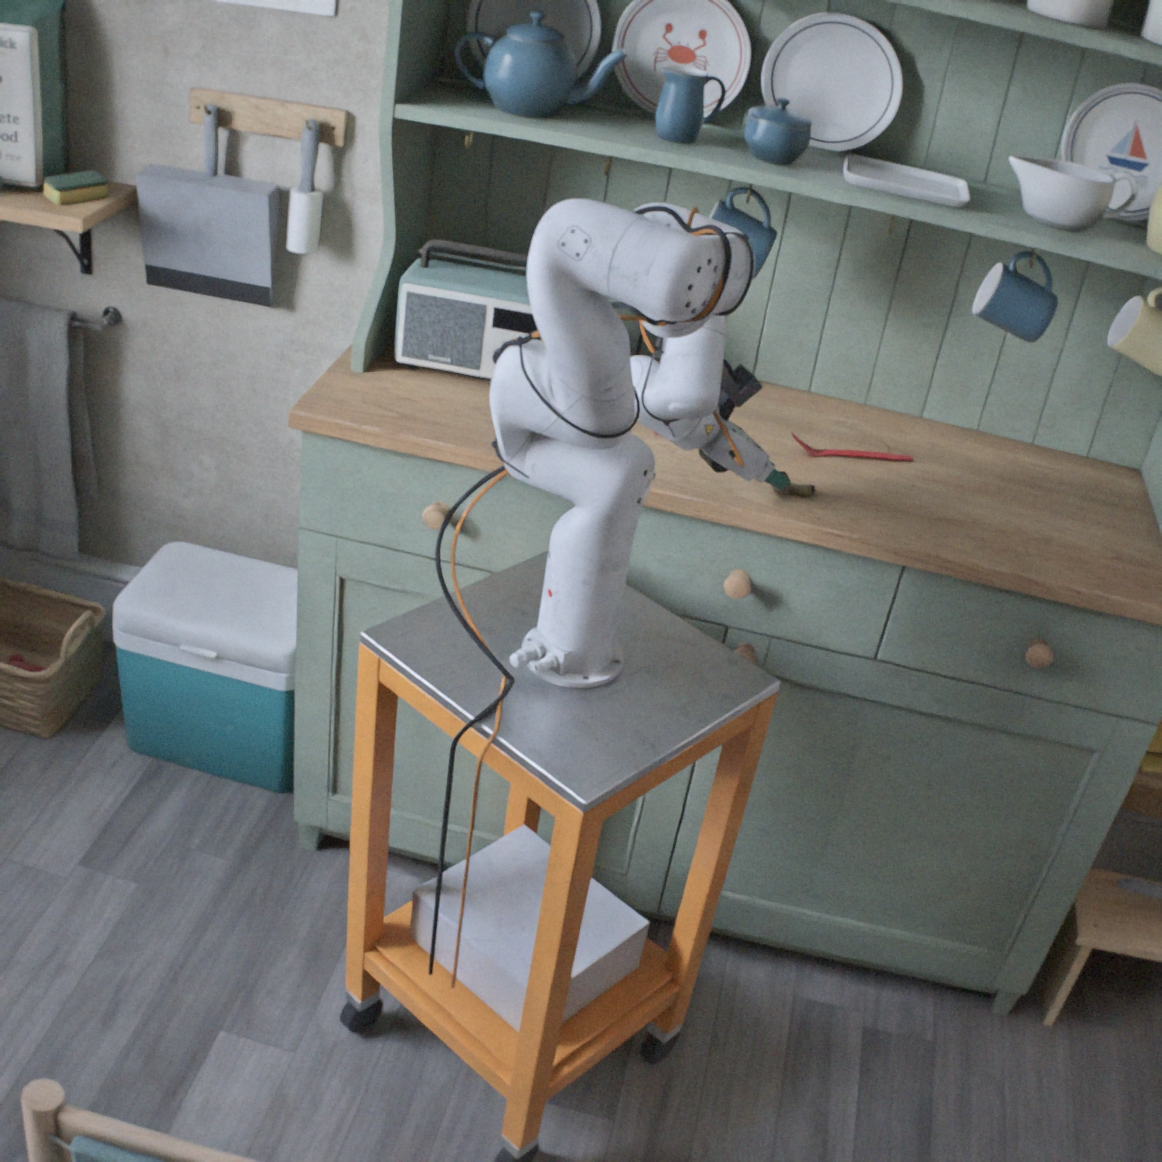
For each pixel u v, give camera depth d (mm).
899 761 2012
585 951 1866
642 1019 1928
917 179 1868
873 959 2224
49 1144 935
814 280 2085
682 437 1715
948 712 1941
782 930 2230
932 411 2154
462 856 2290
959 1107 2085
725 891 2218
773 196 2029
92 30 2137
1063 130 1883
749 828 2138
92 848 2306
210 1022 2040
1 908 2156
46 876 2233
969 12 1628
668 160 1814
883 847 2103
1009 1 1730
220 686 2383
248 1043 2018
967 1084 2126
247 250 2241
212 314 2373
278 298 2331
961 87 1883
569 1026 1873
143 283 2369
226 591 2431
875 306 2085
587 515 1518
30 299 2433
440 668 1626
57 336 2361
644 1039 2136
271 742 2429
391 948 1949
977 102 1889
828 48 1890
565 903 1550
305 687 2167
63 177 2170
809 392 2182
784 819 2114
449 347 2003
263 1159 1850
